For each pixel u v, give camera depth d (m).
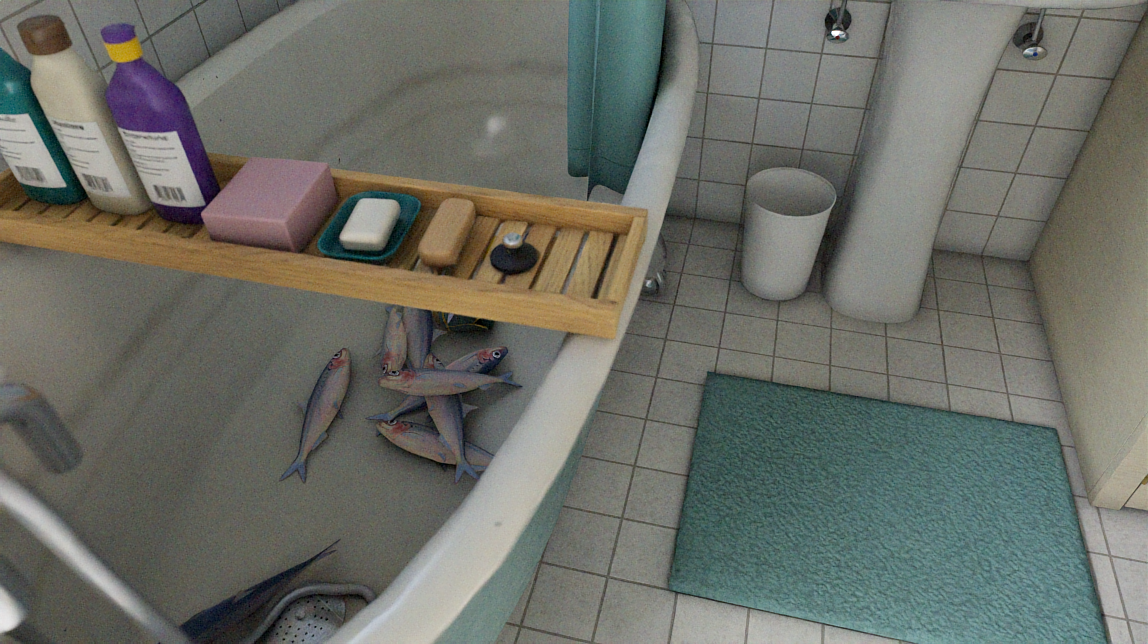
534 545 0.866
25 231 0.832
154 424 1.082
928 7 1.231
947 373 1.533
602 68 1.123
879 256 1.562
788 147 1.732
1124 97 1.422
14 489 0.345
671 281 1.744
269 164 0.852
